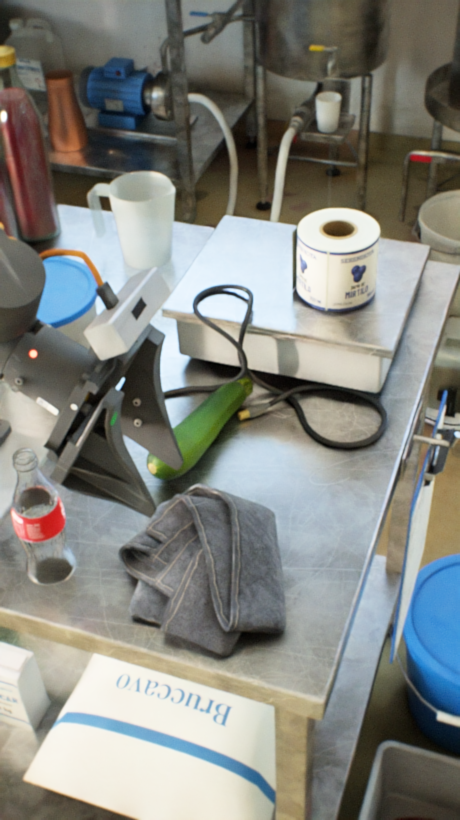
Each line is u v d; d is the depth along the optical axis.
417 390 1.220
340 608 0.976
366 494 1.091
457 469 2.328
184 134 2.932
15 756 1.604
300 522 1.064
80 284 1.219
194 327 1.232
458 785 1.653
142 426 0.799
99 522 1.077
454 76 2.758
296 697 0.907
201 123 3.340
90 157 3.188
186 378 1.258
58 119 3.154
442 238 2.606
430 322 1.324
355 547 1.034
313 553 1.031
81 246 1.509
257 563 0.973
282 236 1.330
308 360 1.202
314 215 1.196
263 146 3.123
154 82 3.177
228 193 3.370
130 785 1.473
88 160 3.173
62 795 1.550
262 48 2.871
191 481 1.118
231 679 0.926
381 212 3.230
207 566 0.963
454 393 2.396
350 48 2.763
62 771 1.509
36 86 3.489
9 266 0.670
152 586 0.987
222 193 3.372
